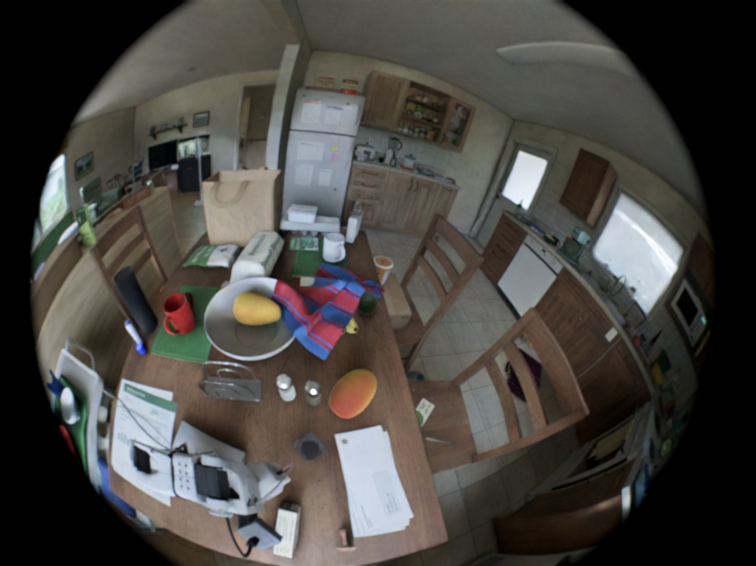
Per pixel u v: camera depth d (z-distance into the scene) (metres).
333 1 0.445
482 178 3.052
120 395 0.215
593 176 1.147
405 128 2.208
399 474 0.341
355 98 1.596
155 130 1.903
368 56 1.615
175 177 2.576
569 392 0.373
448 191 2.589
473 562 0.315
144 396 0.264
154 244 0.888
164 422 0.253
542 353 0.517
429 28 0.740
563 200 1.601
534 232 1.866
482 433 1.088
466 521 0.602
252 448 0.312
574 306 1.358
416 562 0.389
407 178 2.409
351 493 0.289
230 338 0.473
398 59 1.588
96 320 0.368
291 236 0.946
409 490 0.312
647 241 0.775
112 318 0.503
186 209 2.419
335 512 0.251
